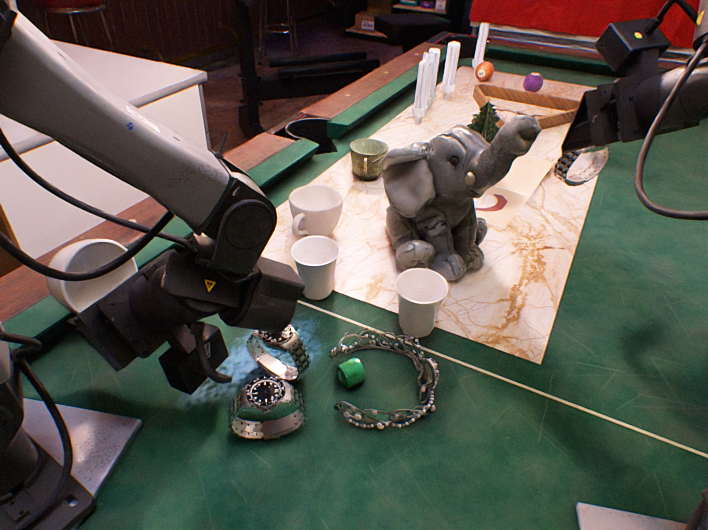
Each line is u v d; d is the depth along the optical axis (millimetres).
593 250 874
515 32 2028
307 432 564
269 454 541
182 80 1239
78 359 638
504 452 553
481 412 594
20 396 436
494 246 871
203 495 503
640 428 585
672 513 506
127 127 346
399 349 662
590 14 1872
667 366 664
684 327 725
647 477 536
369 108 1283
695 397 624
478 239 819
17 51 295
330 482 518
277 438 557
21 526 444
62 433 472
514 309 741
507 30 2028
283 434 555
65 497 478
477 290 773
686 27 1764
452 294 763
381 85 1427
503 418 589
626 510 507
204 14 4079
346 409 571
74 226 1081
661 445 568
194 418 574
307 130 1218
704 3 538
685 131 1332
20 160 446
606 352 680
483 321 718
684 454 560
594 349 683
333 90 3064
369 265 814
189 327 494
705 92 525
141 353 508
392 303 742
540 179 1062
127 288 512
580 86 1610
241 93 3754
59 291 534
